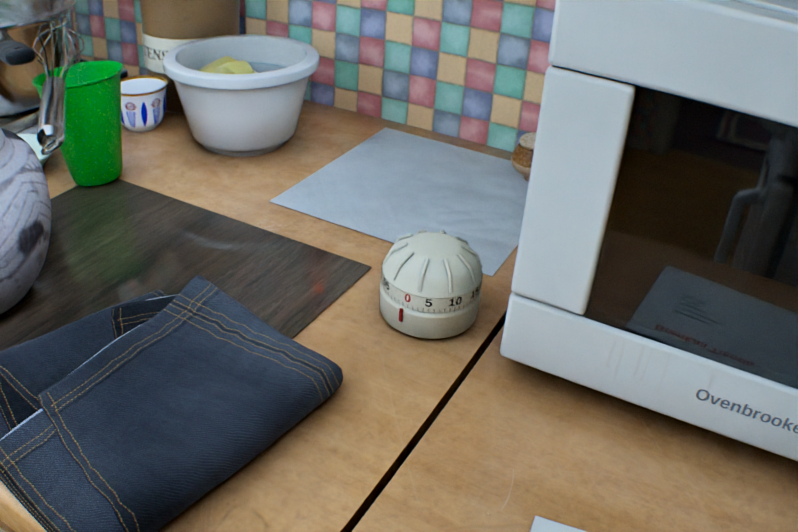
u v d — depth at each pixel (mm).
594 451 422
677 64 331
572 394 464
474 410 448
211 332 471
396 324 506
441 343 503
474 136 803
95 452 376
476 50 754
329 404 446
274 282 552
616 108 357
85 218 618
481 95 776
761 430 396
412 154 765
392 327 515
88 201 645
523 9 709
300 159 743
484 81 767
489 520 377
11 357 438
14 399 415
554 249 412
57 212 625
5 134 483
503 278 576
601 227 391
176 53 726
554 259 415
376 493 400
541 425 439
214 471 370
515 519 378
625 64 344
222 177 700
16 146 470
